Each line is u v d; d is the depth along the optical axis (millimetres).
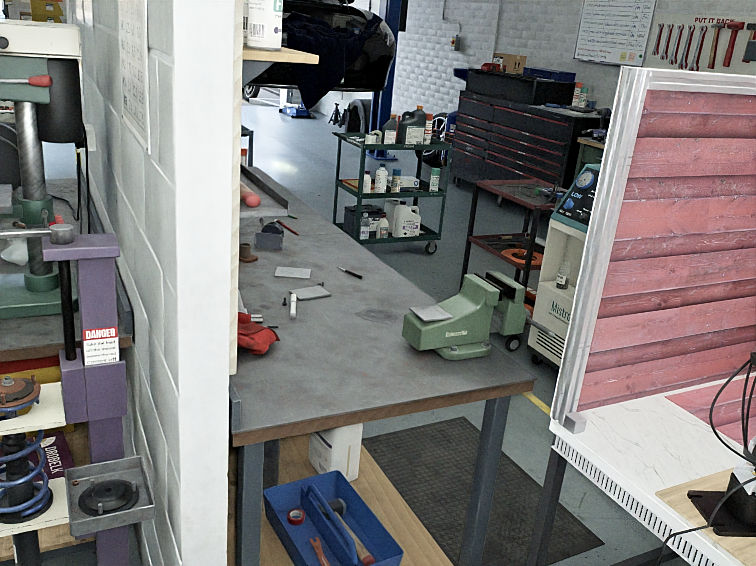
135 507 1427
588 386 1749
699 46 5443
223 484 1405
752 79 1560
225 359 1305
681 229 1694
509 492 2695
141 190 1510
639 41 6018
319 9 7268
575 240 3490
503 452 2963
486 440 1764
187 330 1250
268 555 2019
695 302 1825
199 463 1362
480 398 1646
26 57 1718
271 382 1566
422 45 9310
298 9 7246
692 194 1667
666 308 1778
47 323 1853
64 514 1508
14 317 1859
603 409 1790
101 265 1380
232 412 1354
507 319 1827
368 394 1554
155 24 1189
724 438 1708
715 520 1375
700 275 1793
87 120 2730
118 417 1513
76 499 1433
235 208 1260
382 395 1555
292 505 2217
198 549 1436
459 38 8475
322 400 1512
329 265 2332
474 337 1793
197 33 1079
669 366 1874
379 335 1849
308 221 2803
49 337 1780
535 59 7280
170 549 1548
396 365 1697
